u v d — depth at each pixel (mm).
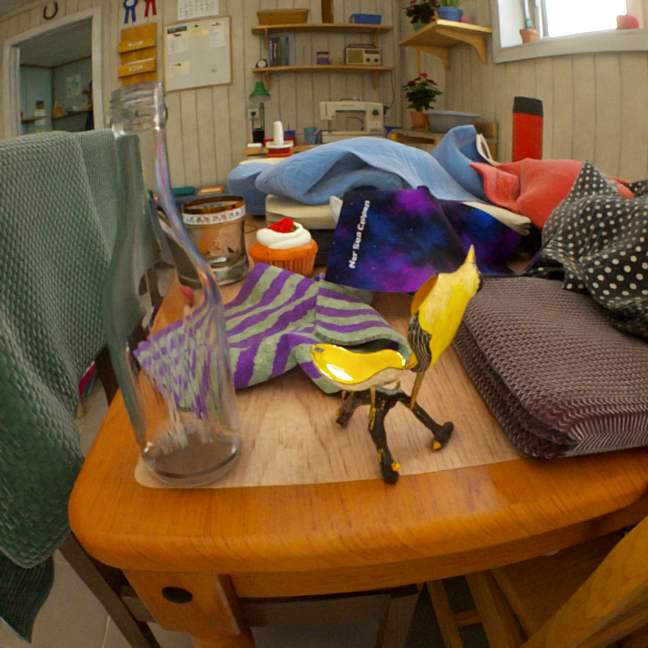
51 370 430
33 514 305
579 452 237
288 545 212
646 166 786
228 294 497
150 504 231
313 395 323
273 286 452
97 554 209
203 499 236
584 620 261
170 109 2762
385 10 2507
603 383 242
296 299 443
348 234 415
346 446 274
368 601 472
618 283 314
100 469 253
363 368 273
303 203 563
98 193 852
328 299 410
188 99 2743
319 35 2591
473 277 212
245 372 317
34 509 306
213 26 2475
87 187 568
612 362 259
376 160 571
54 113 4935
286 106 2841
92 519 216
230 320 418
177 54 2550
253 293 456
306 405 313
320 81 2767
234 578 282
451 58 1854
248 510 230
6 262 365
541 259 420
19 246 390
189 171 3004
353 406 274
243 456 268
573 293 366
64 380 448
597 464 240
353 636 785
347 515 226
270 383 338
